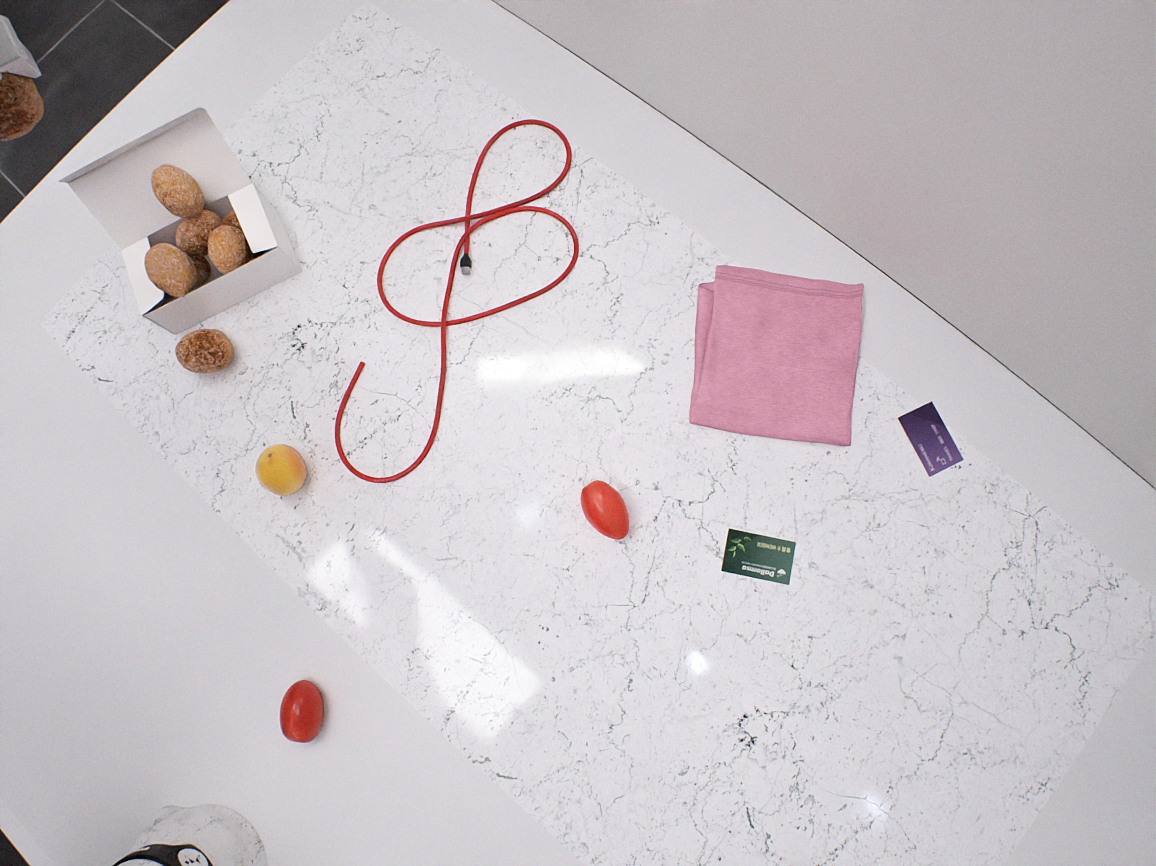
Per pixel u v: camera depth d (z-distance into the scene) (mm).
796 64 726
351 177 972
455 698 822
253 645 844
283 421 901
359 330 923
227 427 902
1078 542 832
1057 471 854
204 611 855
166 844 698
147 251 828
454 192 960
